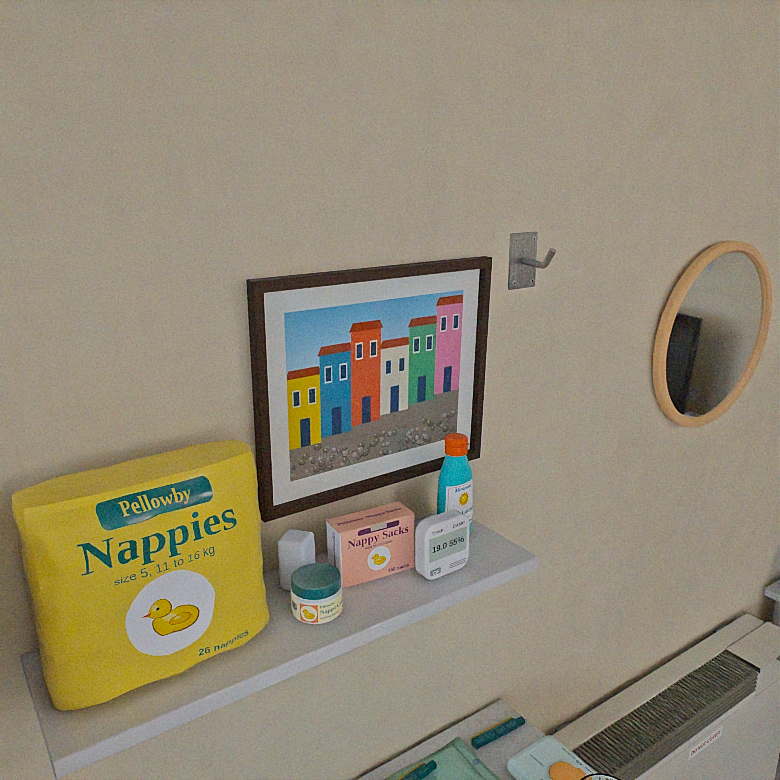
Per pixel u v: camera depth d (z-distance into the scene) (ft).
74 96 2.417
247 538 2.683
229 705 3.395
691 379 4.896
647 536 5.160
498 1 3.308
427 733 4.280
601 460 4.621
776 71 4.694
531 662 4.715
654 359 4.608
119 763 3.131
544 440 4.248
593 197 3.987
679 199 4.433
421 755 4.101
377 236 3.239
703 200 4.577
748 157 4.746
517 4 3.374
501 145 3.523
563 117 3.714
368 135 3.090
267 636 2.848
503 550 3.472
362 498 3.557
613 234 4.158
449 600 3.130
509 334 3.869
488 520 4.134
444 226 3.442
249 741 3.517
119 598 2.404
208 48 2.627
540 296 3.935
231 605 2.685
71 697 2.422
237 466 2.638
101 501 2.349
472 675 4.393
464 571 3.294
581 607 4.895
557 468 4.382
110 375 2.708
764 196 4.968
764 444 5.846
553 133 3.701
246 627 2.761
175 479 2.488
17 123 2.342
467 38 3.260
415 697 4.141
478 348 3.659
